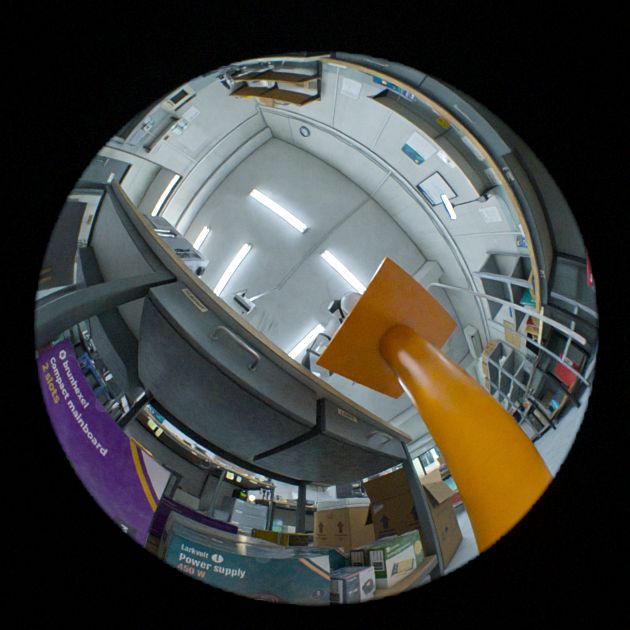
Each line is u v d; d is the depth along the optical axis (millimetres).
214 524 155
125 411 939
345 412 418
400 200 1508
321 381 418
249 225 2115
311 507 1384
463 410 127
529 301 469
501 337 1428
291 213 2064
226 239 2181
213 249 2231
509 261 678
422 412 197
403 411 3596
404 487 400
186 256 413
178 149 535
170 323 230
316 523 458
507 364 1266
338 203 1994
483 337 2009
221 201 1901
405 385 265
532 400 546
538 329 439
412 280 348
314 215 2079
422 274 2150
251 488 1470
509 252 617
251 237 2193
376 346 414
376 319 386
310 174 1788
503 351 1498
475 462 68
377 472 440
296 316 2675
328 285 2486
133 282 168
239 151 1318
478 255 1084
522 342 932
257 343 360
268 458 375
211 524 148
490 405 102
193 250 445
